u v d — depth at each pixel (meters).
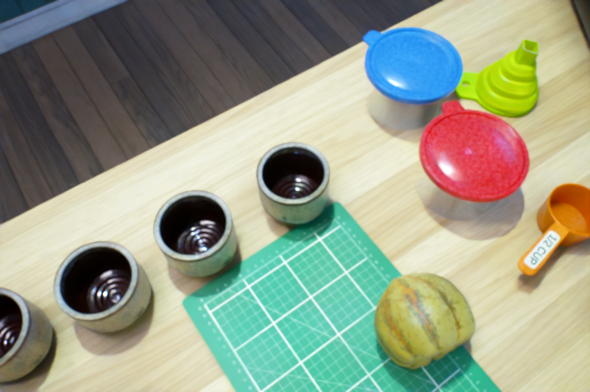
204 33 1.936
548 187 0.630
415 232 0.599
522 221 0.607
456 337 0.461
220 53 1.888
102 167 1.648
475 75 0.708
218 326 0.543
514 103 0.664
